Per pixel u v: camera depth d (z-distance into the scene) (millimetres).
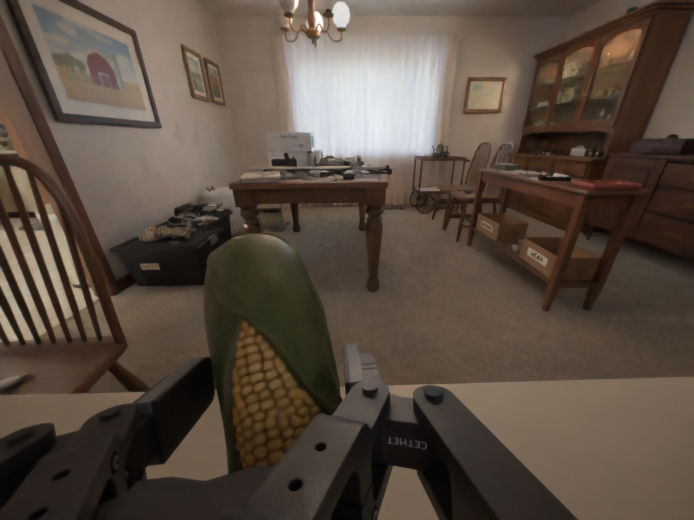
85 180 1666
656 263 2256
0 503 65
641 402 256
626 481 197
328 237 2941
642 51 2331
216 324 118
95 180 1733
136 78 2060
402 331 1480
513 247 2022
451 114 3891
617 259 2341
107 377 1206
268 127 3901
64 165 1531
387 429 76
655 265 2220
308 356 111
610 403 256
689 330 1464
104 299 709
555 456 213
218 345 113
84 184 1659
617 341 1391
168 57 2470
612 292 1836
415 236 2946
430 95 3717
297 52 3459
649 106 2512
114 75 1864
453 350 1345
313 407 103
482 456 55
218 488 53
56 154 1490
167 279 1938
